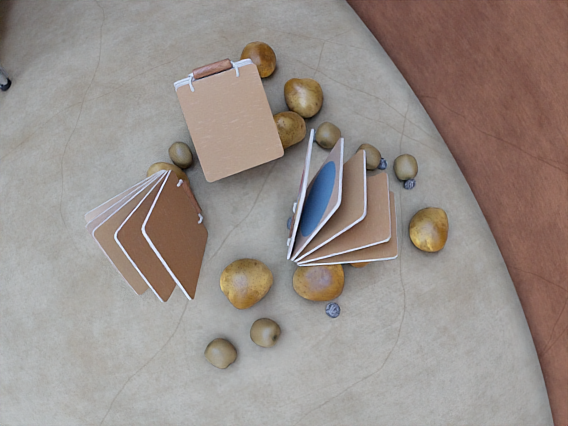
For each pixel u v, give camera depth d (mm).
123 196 554
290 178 669
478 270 598
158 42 799
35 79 768
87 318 564
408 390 518
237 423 502
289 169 676
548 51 363
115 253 496
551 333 475
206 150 569
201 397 519
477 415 484
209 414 507
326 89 745
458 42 547
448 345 546
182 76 758
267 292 591
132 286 517
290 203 651
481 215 640
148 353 546
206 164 573
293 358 548
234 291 538
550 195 444
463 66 561
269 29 812
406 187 656
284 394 523
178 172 602
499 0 411
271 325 530
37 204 644
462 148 650
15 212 636
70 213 639
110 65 775
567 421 401
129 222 461
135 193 539
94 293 583
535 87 414
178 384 527
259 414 509
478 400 497
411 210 646
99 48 798
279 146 592
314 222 504
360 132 707
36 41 822
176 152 638
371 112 725
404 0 640
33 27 847
